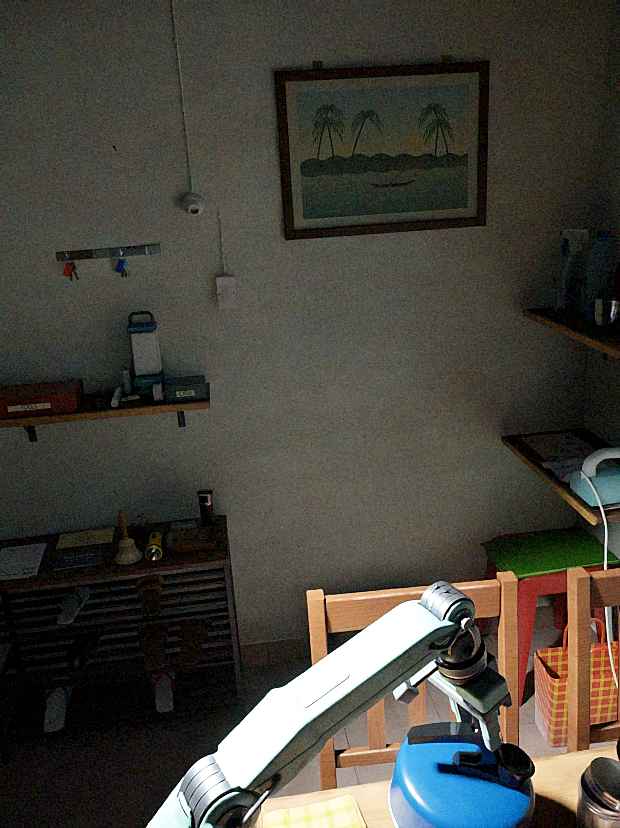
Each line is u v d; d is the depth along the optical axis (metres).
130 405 2.103
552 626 2.753
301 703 0.813
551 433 2.460
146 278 2.161
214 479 2.391
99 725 2.299
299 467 2.419
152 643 2.364
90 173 2.051
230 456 2.374
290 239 2.160
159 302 2.188
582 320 2.132
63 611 2.254
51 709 2.361
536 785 1.162
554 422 2.494
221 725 2.363
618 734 1.510
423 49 2.066
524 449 2.342
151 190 2.086
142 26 1.955
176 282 2.176
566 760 1.206
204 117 2.045
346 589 2.591
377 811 1.133
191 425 2.323
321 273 2.226
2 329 2.152
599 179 2.251
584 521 2.567
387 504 2.507
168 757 2.248
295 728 0.785
